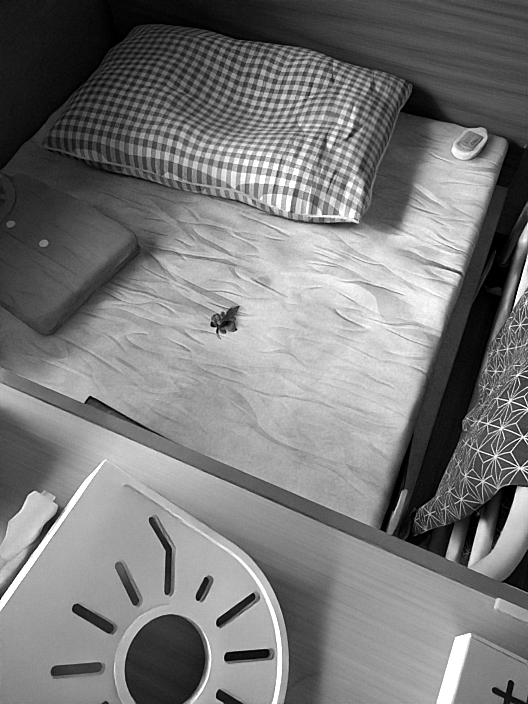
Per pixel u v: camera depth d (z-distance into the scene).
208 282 0.870
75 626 0.248
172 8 1.130
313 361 0.795
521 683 0.254
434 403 0.903
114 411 0.713
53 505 0.316
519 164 1.096
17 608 0.237
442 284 0.857
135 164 0.925
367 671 0.283
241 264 0.886
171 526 0.281
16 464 0.342
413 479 0.841
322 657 0.286
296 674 0.283
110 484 0.271
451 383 1.210
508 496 0.571
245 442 0.737
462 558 0.677
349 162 0.866
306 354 0.801
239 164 0.872
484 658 0.259
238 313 0.838
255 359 0.800
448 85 1.023
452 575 0.300
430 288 0.852
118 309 0.848
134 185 0.978
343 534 0.317
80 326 0.835
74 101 0.949
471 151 0.976
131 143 0.905
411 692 0.278
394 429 0.742
